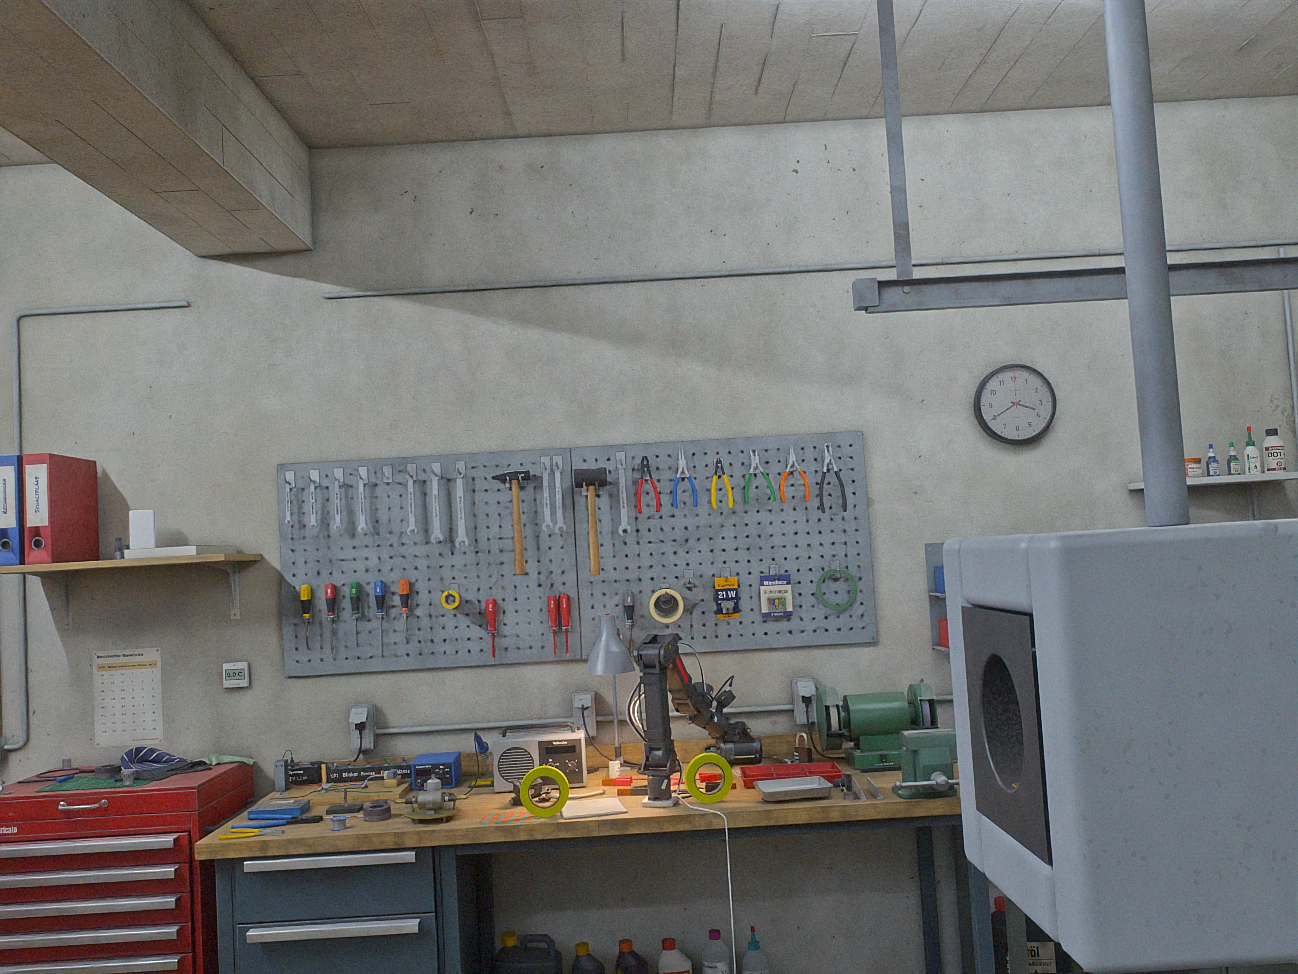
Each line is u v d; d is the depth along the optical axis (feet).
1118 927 0.919
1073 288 6.991
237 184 9.735
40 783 10.595
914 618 11.651
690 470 11.688
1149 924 0.919
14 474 10.708
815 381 11.796
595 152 11.934
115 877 9.823
